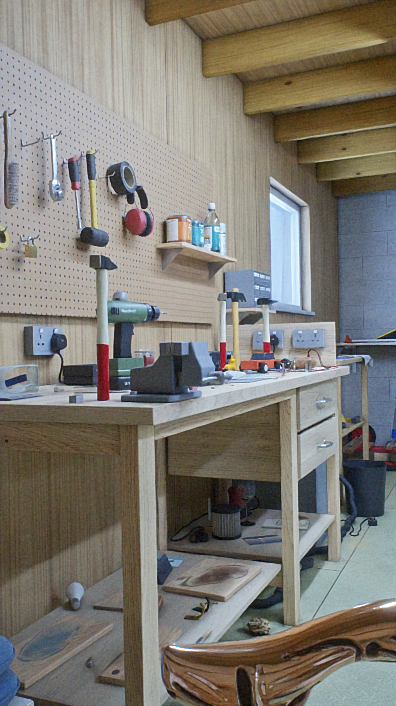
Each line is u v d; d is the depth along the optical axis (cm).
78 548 222.9
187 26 311.6
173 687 24.4
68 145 216.3
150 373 142.1
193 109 316.7
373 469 378.1
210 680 24.3
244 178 382.9
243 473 250.9
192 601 205.9
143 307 182.6
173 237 273.7
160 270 276.2
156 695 137.8
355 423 479.4
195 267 309.7
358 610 26.4
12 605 191.9
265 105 377.1
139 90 267.1
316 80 365.2
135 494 132.7
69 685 157.0
